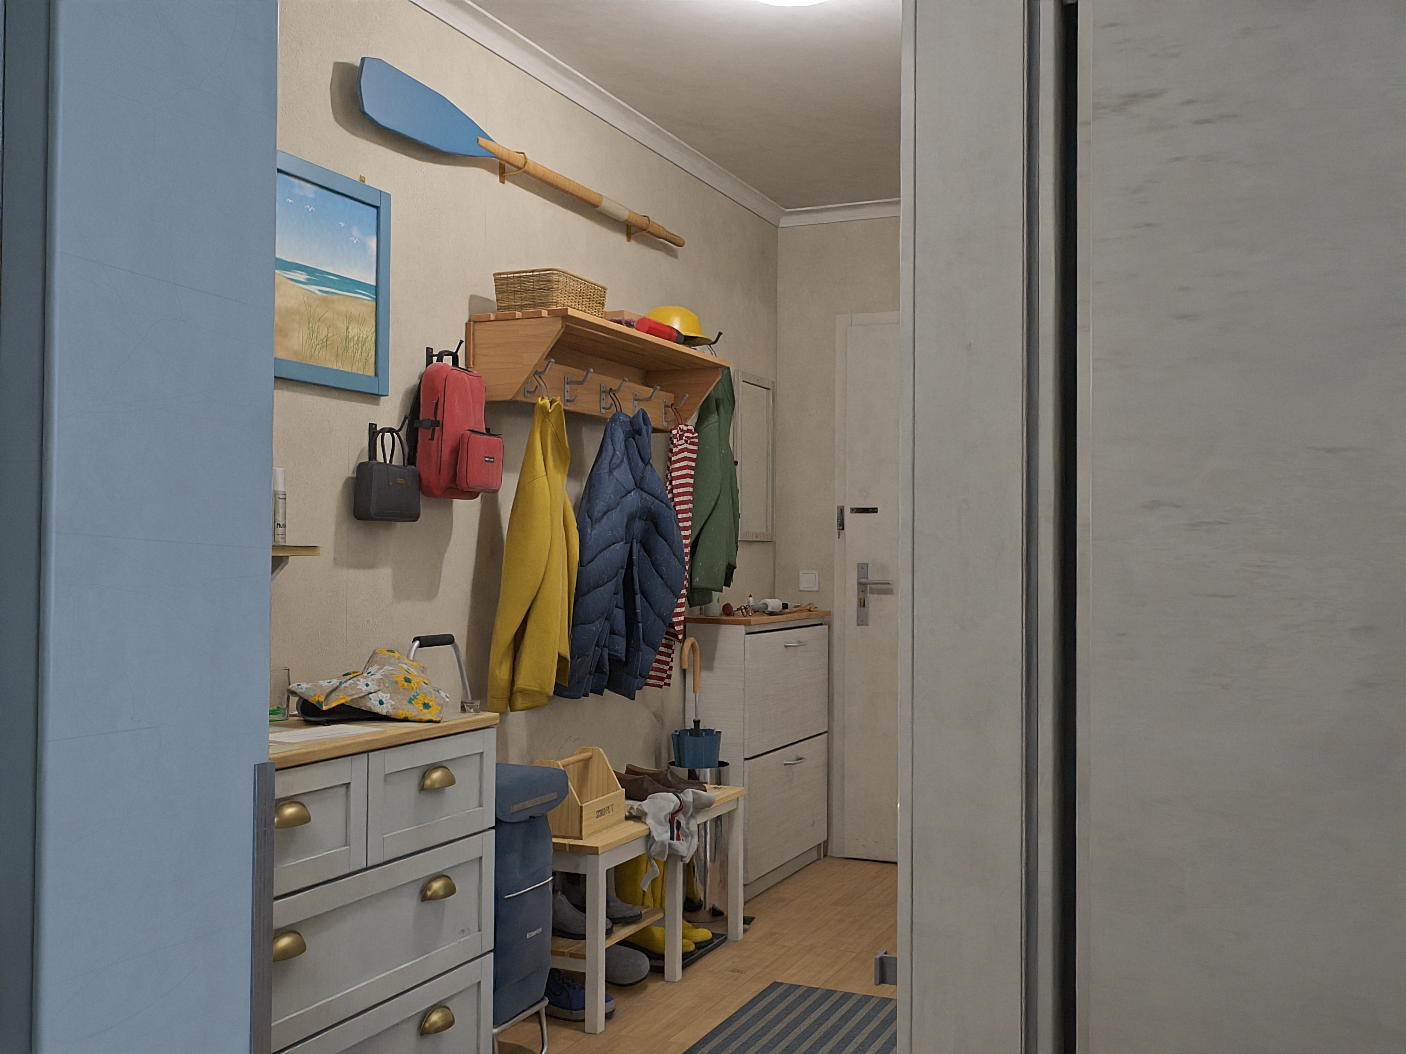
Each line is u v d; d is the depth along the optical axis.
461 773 2.710
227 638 0.320
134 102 0.296
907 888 1.369
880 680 5.133
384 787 2.486
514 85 3.619
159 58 0.302
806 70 3.790
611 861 3.352
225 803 0.320
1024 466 1.332
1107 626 1.296
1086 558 1.331
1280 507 1.236
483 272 3.482
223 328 0.319
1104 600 1.298
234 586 0.322
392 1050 2.507
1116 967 1.286
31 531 0.278
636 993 3.580
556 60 3.711
